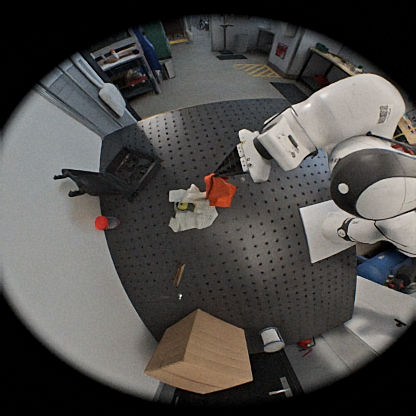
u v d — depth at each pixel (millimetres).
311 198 538
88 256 415
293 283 504
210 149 576
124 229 556
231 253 530
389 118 56
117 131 618
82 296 300
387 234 196
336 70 999
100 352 196
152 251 542
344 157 100
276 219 536
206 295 515
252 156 213
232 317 498
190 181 564
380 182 65
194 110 607
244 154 239
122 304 461
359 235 317
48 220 281
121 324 378
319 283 496
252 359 601
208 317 475
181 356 223
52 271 238
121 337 326
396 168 52
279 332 473
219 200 543
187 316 492
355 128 89
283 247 524
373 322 342
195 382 181
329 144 135
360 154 78
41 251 226
